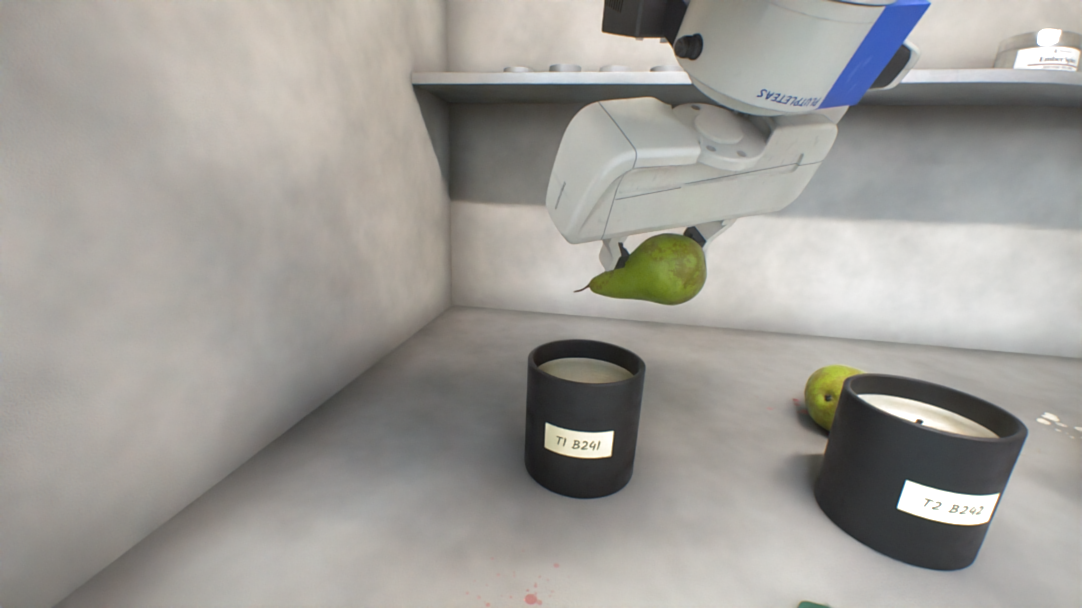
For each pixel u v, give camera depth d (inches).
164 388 9.81
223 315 11.16
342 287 16.15
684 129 9.72
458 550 9.61
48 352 7.73
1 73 6.81
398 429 14.13
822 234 23.21
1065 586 9.23
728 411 16.00
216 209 10.71
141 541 9.59
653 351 21.52
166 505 10.11
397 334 20.88
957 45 20.06
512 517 10.61
